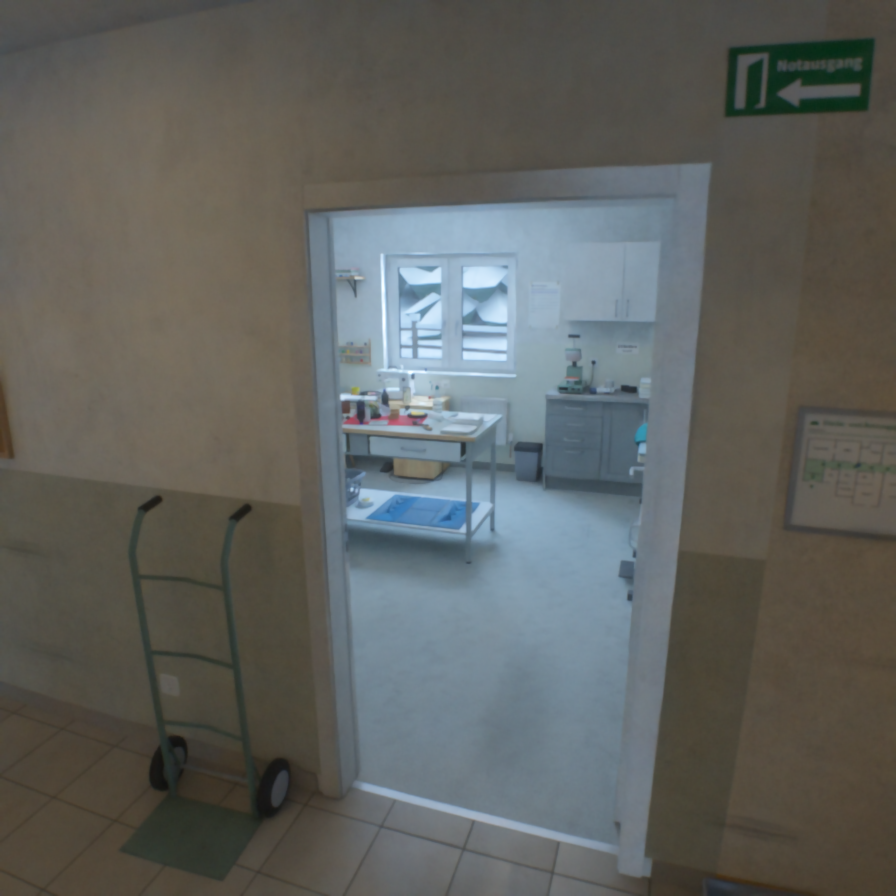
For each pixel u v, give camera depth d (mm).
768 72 1364
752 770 1776
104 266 2076
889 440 1463
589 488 5729
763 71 1367
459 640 3371
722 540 1650
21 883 1923
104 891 1911
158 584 2347
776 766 1750
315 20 1658
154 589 2361
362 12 1615
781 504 1581
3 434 2398
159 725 2198
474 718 2753
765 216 1440
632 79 1458
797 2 1317
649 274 5259
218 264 1934
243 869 2007
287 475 2039
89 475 2328
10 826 2140
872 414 1458
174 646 2401
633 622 1988
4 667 2809
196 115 1837
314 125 1730
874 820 1695
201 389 2067
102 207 2023
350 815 2232
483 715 2772
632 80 1459
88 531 2403
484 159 1610
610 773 2424
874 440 1473
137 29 1831
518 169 1590
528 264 5874
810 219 1412
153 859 2028
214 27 1753
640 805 1905
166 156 1902
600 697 2887
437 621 3564
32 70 1985
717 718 1772
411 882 1969
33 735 2607
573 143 1534
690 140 1451
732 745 1777
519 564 4290
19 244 2175
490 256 6097
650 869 1966
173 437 2153
